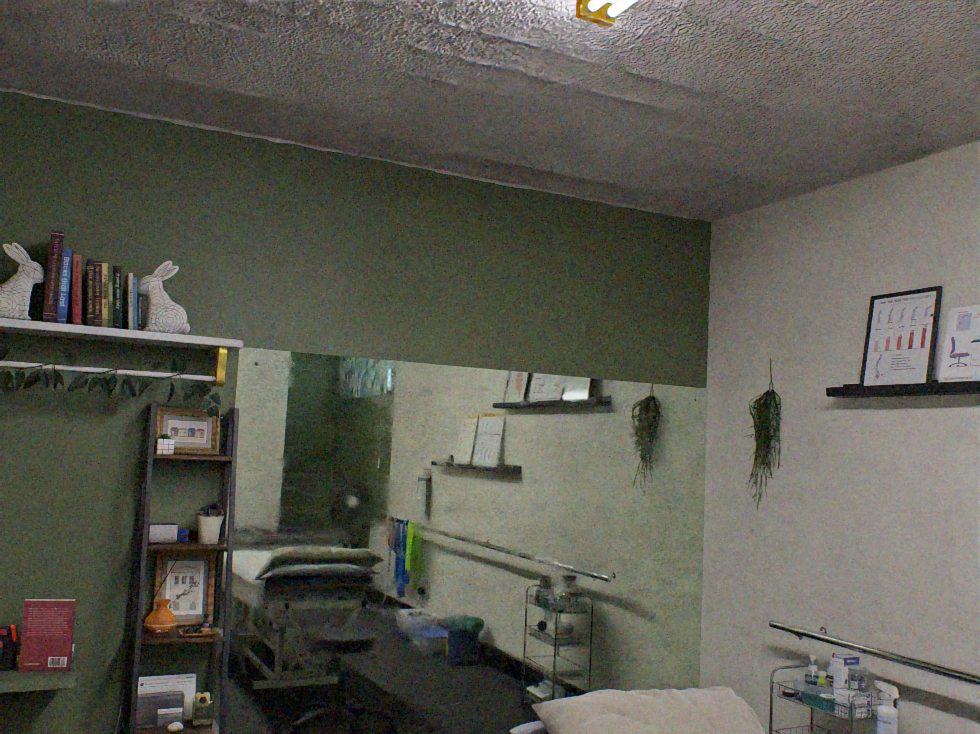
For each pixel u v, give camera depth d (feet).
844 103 10.640
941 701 11.427
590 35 9.224
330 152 13.275
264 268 12.752
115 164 11.989
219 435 12.103
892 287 12.633
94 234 11.824
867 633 12.516
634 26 8.992
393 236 13.617
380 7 8.858
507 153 13.072
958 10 8.361
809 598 13.496
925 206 12.262
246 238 12.670
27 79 11.161
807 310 14.021
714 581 15.395
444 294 13.918
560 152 12.912
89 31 9.715
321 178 13.192
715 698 8.617
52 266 10.898
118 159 12.009
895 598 12.161
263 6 8.952
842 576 12.984
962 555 11.340
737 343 15.386
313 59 10.145
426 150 13.112
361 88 10.912
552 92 10.770
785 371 14.330
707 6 8.517
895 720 11.358
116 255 11.924
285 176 12.964
